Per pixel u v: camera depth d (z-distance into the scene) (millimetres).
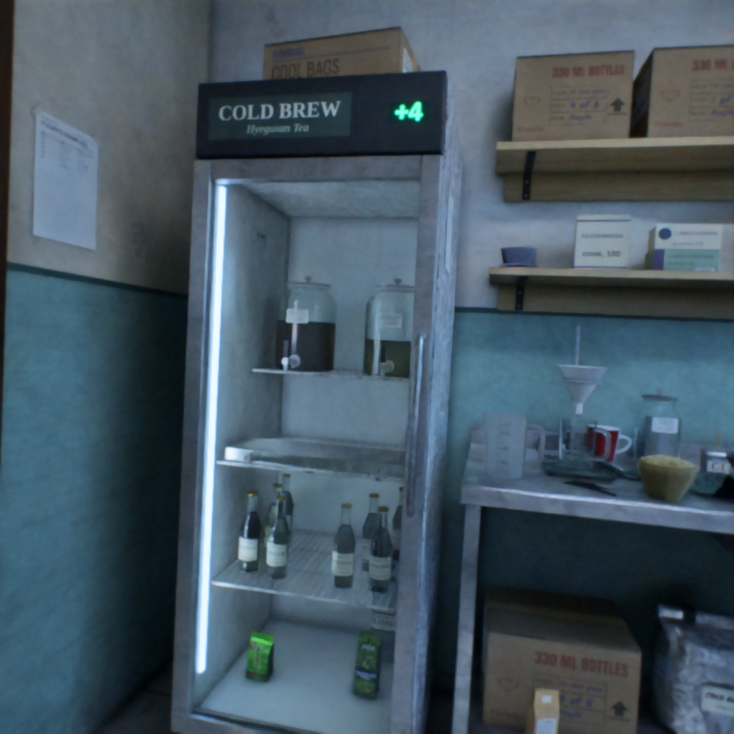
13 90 1241
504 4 1822
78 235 1454
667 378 1741
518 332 1835
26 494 1342
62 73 1374
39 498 1382
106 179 1550
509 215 1833
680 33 1712
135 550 1780
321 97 1296
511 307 1823
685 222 1721
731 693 1391
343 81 1284
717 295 1692
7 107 1215
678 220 1725
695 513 1182
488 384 1860
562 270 1574
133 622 1793
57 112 1366
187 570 1399
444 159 1283
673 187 1711
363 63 1461
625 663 1402
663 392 1744
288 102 1314
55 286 1392
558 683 1433
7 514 1292
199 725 1401
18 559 1330
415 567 1273
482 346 1861
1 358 1238
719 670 1410
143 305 1746
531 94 1594
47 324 1374
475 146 1852
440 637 1914
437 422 1487
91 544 1577
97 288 1539
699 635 1457
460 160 1735
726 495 1319
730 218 1694
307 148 1306
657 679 1499
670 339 1737
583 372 1431
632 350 1761
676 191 1710
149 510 1842
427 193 1248
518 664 1450
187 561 1398
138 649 1828
